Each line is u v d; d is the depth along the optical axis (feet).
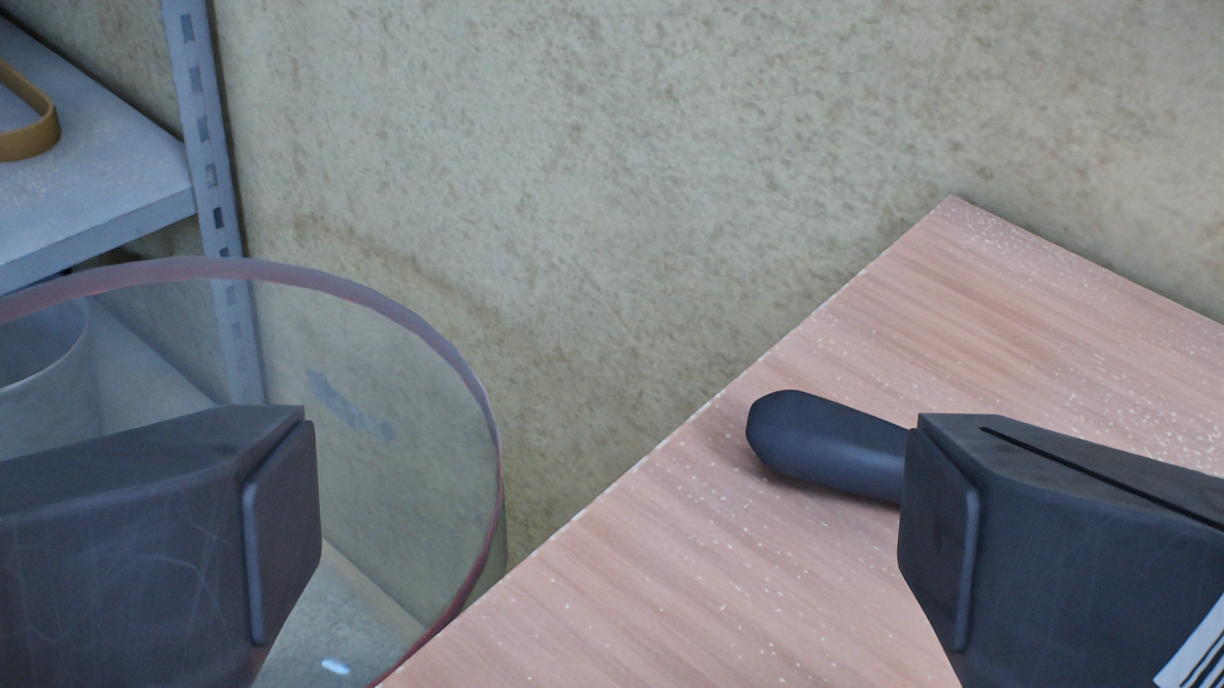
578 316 2.534
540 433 2.886
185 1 2.857
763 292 2.108
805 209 1.943
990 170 1.671
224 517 0.279
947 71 1.640
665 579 1.054
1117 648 0.261
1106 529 0.258
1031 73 1.557
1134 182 1.534
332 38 2.653
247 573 0.291
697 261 2.187
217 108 3.119
